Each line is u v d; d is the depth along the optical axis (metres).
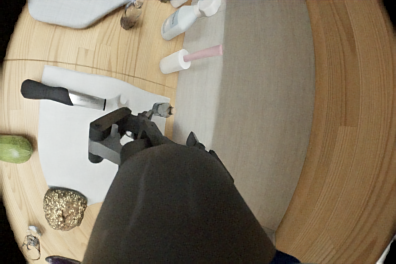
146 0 0.175
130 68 0.210
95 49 0.124
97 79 0.147
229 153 0.265
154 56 0.259
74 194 0.109
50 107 0.068
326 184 0.076
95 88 0.148
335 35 0.053
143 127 0.082
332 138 0.081
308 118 0.153
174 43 0.307
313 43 0.121
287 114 0.180
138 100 0.250
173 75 0.340
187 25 0.216
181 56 0.234
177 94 0.369
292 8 0.130
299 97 0.161
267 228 0.200
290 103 0.174
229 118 0.260
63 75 0.081
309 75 0.142
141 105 0.261
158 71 0.285
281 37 0.164
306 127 0.156
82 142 0.137
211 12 0.170
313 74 0.136
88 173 0.150
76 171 0.124
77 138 0.127
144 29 0.206
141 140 0.067
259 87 0.211
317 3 0.066
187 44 0.331
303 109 0.158
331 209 0.054
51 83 0.062
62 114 0.093
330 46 0.071
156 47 0.256
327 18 0.057
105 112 0.178
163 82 0.311
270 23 0.172
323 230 0.053
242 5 0.203
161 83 0.305
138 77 0.236
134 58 0.211
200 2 0.175
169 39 0.270
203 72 0.298
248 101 0.229
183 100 0.351
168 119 0.360
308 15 0.111
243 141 0.242
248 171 0.237
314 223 0.073
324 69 0.098
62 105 0.091
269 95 0.200
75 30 0.073
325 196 0.071
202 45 0.294
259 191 0.220
